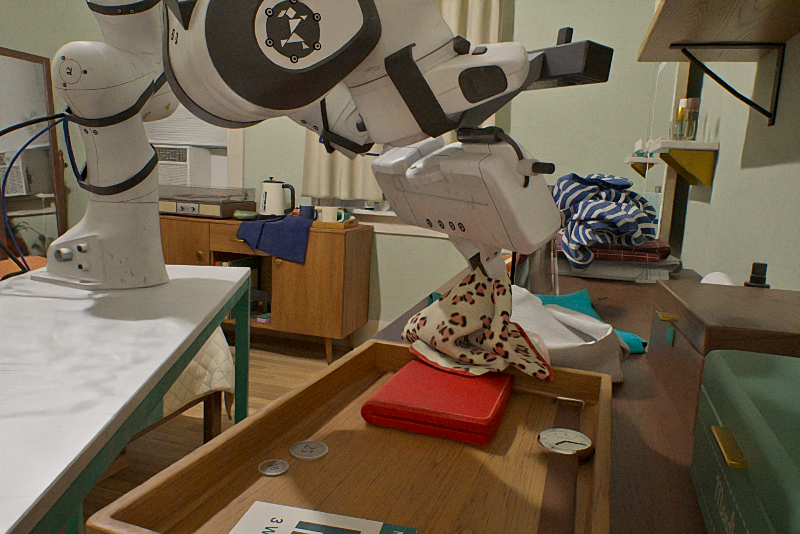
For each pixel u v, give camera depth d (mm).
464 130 422
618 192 1195
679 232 1757
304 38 356
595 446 383
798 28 862
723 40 954
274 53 351
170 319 806
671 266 1184
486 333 489
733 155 1213
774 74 993
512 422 435
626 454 406
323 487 332
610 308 881
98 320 783
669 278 1201
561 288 1024
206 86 392
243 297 1232
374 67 410
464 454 380
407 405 409
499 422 420
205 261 3274
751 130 1099
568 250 1125
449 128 429
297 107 380
